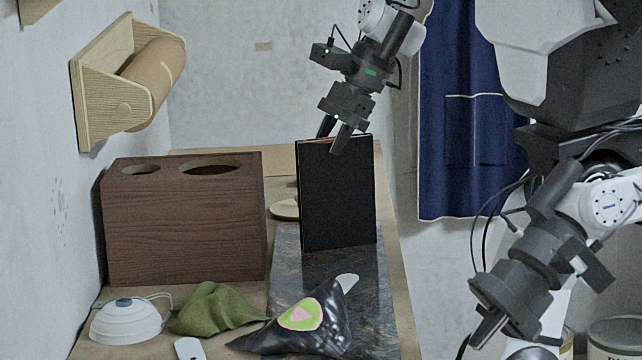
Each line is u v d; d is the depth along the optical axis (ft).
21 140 5.234
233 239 6.660
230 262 6.703
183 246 6.673
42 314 5.458
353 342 5.834
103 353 5.880
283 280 6.703
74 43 6.398
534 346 6.350
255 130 9.867
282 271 6.844
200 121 9.843
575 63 5.771
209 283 6.274
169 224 6.633
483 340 4.940
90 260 6.543
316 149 6.951
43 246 5.531
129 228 6.641
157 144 9.171
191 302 6.133
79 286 6.243
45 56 5.741
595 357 9.767
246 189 6.570
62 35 6.124
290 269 6.869
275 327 5.733
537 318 5.002
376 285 6.557
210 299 6.113
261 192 6.904
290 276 6.759
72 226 6.144
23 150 5.259
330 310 5.828
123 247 6.675
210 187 6.567
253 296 6.514
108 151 7.199
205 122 9.846
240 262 6.702
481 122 9.690
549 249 4.978
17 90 5.208
